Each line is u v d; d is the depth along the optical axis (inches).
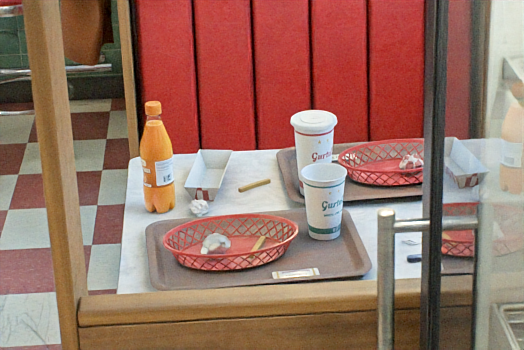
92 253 163.90
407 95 133.04
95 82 213.67
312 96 133.21
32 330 146.98
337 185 97.44
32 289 155.79
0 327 147.85
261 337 67.43
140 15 129.02
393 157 113.71
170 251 98.63
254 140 134.00
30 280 157.89
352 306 66.95
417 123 134.07
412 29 130.83
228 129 133.25
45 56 60.46
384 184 108.29
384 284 61.21
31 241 167.57
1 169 189.36
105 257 162.77
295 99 132.58
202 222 99.51
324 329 67.44
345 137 134.17
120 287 93.94
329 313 67.16
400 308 67.21
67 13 131.49
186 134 133.20
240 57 130.86
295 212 102.75
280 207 105.40
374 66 131.94
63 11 131.83
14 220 173.48
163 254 98.21
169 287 92.08
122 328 66.75
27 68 205.93
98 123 204.91
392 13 130.19
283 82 131.93
